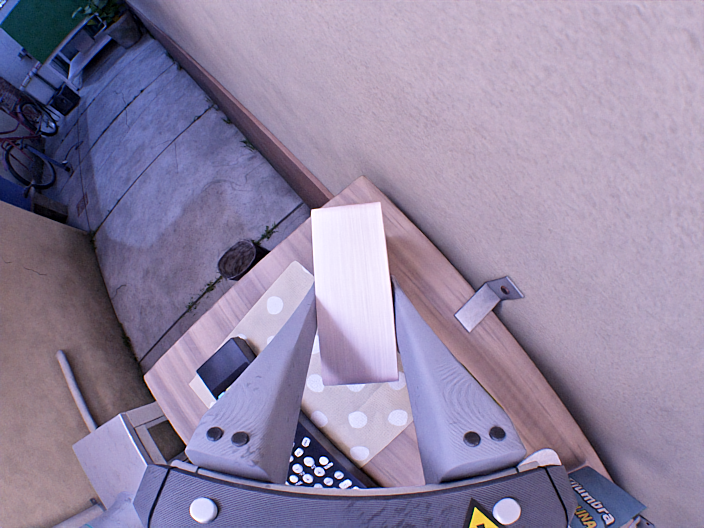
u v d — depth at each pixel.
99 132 1.450
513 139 0.084
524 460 0.160
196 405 0.200
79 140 1.499
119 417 0.289
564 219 0.086
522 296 0.156
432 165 0.149
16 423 0.271
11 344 0.406
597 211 0.068
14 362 0.386
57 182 1.442
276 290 0.212
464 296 0.197
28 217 0.729
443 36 0.071
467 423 0.055
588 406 0.150
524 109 0.069
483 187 0.123
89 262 1.106
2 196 0.635
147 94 1.434
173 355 0.211
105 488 0.260
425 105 0.112
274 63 0.213
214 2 0.178
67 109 1.662
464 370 0.075
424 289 0.201
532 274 0.133
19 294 0.538
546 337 0.161
